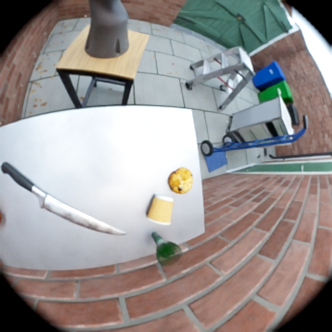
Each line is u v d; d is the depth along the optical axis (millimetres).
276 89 1901
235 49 951
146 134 318
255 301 98
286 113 1038
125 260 274
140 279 212
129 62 464
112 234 266
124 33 342
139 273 232
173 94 1357
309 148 1782
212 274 204
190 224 366
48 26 476
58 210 210
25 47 339
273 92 2000
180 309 127
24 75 514
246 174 1308
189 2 888
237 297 124
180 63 1436
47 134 209
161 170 332
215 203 660
